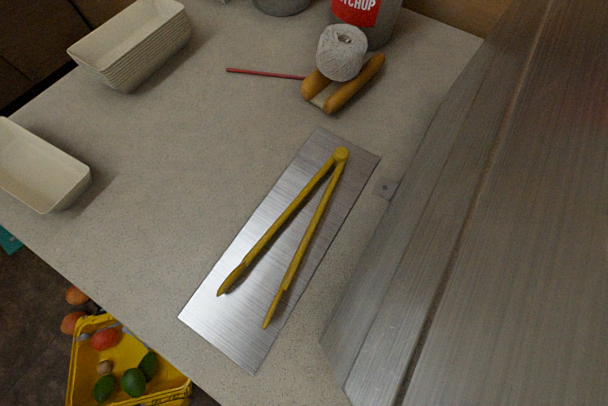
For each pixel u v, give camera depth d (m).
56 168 0.370
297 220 0.347
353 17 0.424
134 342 1.039
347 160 0.385
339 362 0.157
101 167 0.374
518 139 0.095
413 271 0.123
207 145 0.393
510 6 0.291
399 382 0.081
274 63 0.464
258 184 0.370
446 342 0.070
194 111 0.418
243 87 0.440
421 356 0.078
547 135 0.079
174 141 0.395
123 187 0.363
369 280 0.203
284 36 0.492
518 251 0.063
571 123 0.071
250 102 0.428
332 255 0.334
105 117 0.409
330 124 0.415
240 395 0.274
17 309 1.080
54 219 0.343
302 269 0.322
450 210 0.121
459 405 0.054
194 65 0.457
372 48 0.474
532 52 0.139
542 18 0.152
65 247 0.329
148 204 0.354
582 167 0.058
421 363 0.076
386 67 0.467
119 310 0.302
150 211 0.350
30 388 0.977
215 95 0.432
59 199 0.352
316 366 0.286
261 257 0.326
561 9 0.128
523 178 0.078
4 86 1.311
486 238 0.079
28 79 1.378
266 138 0.401
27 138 0.378
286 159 0.387
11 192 0.324
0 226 1.200
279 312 0.302
